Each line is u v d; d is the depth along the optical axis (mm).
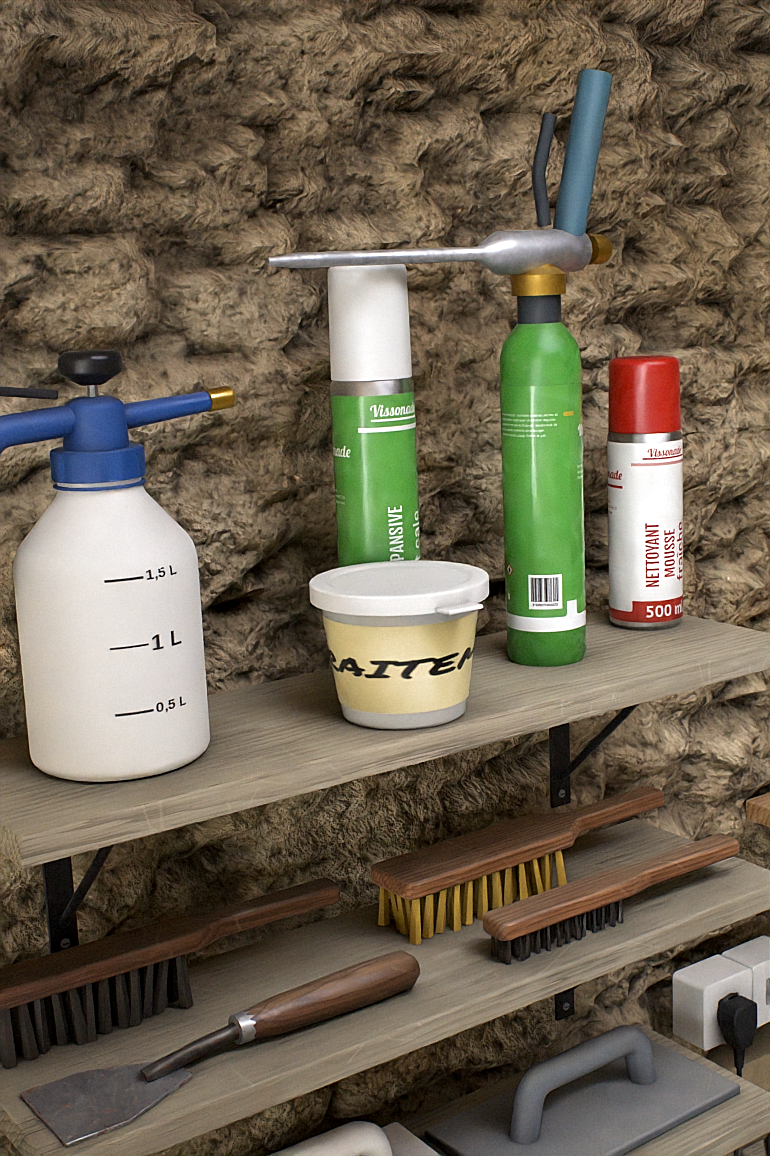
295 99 1233
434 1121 1381
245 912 1175
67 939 1156
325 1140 1203
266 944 1255
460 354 1348
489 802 1440
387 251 1119
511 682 1200
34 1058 1082
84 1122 994
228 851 1304
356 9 1253
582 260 1215
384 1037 1098
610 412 1333
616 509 1339
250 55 1217
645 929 1253
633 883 1262
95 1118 999
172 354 1200
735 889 1325
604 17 1403
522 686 1187
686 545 1549
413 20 1265
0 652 1115
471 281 1359
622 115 1430
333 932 1273
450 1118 1367
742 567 1604
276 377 1234
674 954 1623
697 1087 1400
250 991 1174
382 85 1286
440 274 1321
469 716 1114
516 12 1314
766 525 1625
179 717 1009
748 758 1624
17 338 1140
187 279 1206
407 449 1175
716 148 1528
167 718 1002
